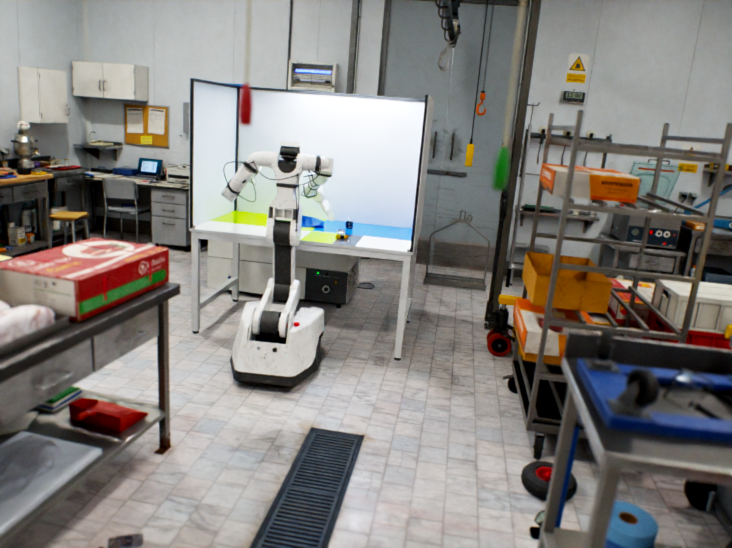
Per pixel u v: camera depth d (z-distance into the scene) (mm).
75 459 2343
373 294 5725
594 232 6577
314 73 6546
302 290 5224
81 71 6782
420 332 4797
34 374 1909
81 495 2503
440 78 6508
